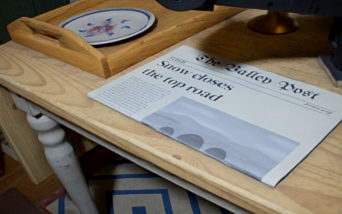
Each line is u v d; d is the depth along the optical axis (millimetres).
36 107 755
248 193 364
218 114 463
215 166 399
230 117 456
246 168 381
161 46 629
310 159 393
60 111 537
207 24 690
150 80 545
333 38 506
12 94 784
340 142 409
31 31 661
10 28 714
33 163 936
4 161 1541
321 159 391
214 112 467
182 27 645
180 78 542
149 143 441
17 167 1503
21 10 2230
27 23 646
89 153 1537
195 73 549
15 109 836
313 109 453
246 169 380
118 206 1283
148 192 1325
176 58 592
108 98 514
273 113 455
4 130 838
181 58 591
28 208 755
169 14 754
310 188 360
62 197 1339
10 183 1427
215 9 689
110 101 507
